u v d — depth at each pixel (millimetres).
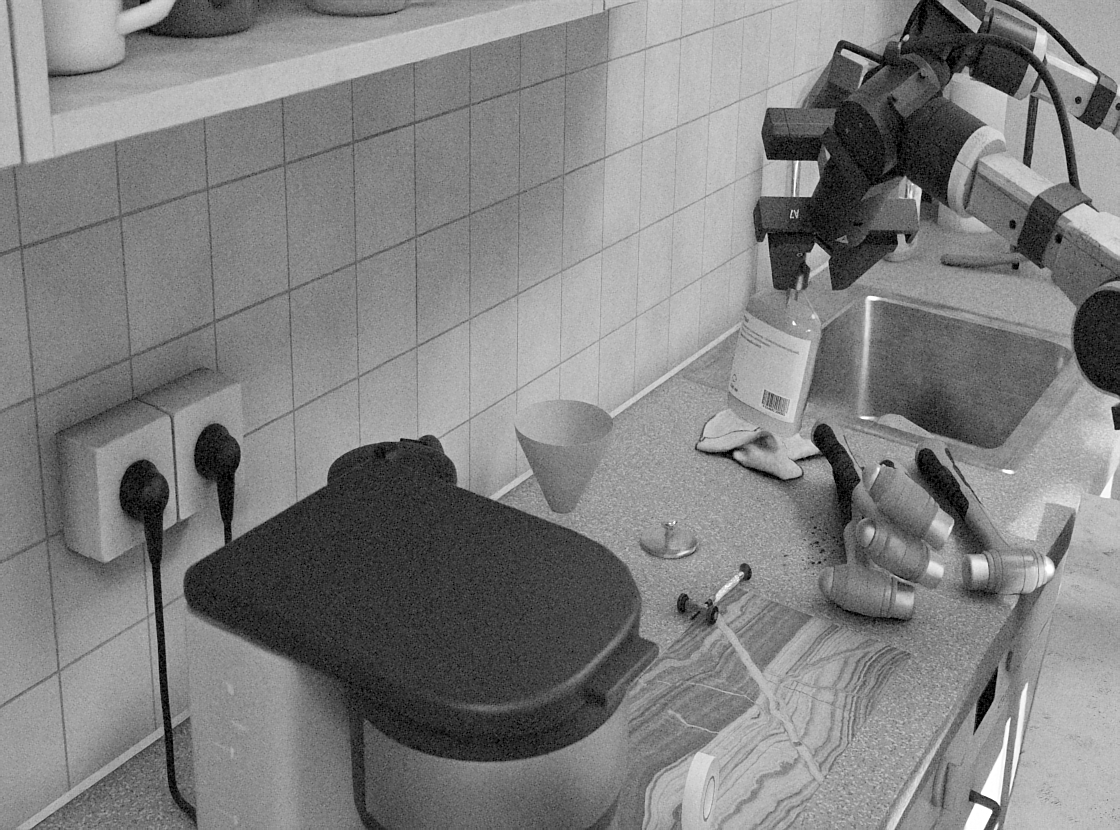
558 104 1750
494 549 884
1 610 1168
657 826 1250
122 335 1227
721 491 1811
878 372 2477
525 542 893
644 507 1768
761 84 2237
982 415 2387
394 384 1564
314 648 794
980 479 1860
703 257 2164
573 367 1888
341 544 885
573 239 1833
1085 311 995
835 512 1770
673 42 1971
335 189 1428
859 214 1215
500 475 1779
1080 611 1529
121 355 1230
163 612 1324
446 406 1655
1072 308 2437
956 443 2417
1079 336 1002
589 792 806
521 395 1790
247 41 935
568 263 1833
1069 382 2143
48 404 1173
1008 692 1755
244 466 1311
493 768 772
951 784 1513
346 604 824
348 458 1287
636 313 2012
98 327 1204
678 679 1446
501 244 1695
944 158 1088
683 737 1362
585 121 1810
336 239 1442
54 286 1159
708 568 1642
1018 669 1858
